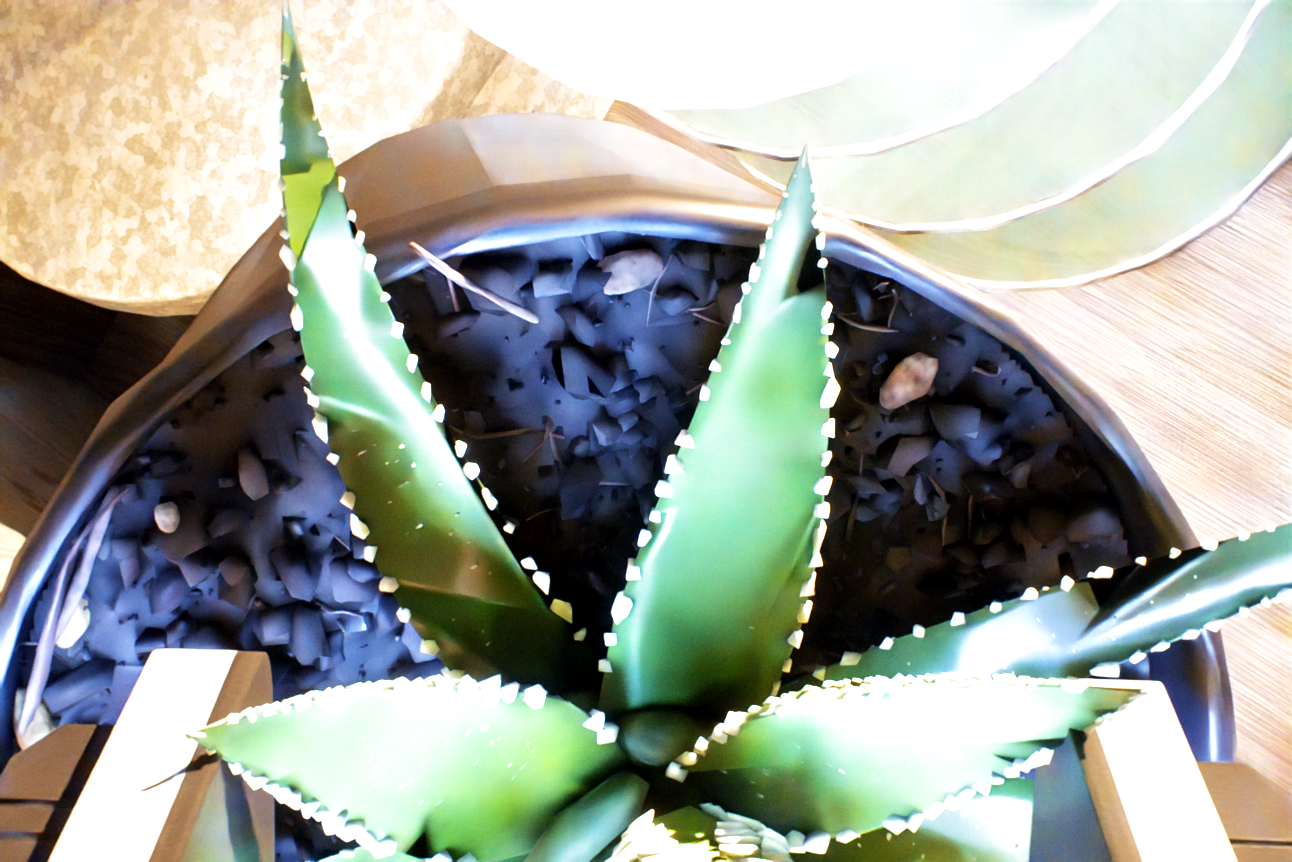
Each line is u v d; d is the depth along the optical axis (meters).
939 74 0.417
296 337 0.180
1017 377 0.190
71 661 0.186
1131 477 0.185
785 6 0.389
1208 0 0.449
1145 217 0.498
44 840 0.149
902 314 0.187
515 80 1.152
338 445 0.167
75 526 0.175
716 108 0.426
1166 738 0.156
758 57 0.390
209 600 0.186
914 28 0.390
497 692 0.165
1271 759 0.491
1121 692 0.150
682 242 0.182
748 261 0.184
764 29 0.390
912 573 0.195
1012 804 0.182
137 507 0.183
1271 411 0.503
